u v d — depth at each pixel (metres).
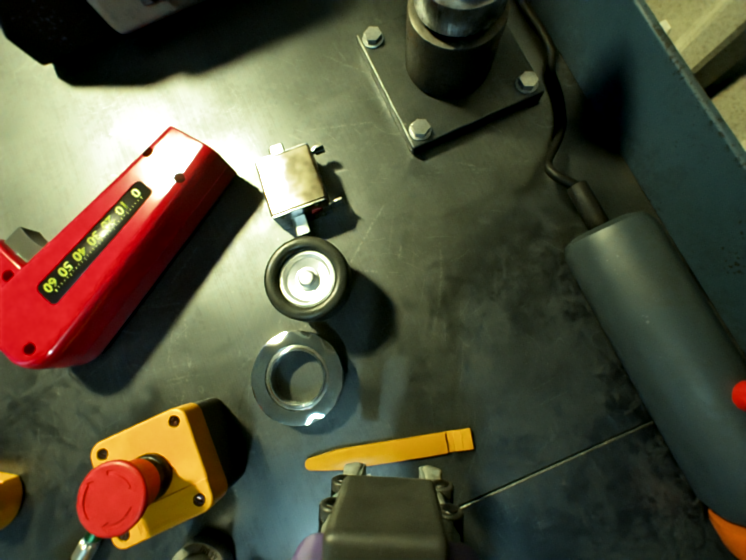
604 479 0.245
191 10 0.321
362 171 0.289
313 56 0.307
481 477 0.251
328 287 0.236
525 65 0.280
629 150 0.266
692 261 0.256
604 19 0.242
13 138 0.314
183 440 0.218
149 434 0.220
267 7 0.317
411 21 0.236
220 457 0.236
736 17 0.201
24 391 0.281
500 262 0.271
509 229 0.274
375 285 0.275
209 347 0.276
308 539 0.115
